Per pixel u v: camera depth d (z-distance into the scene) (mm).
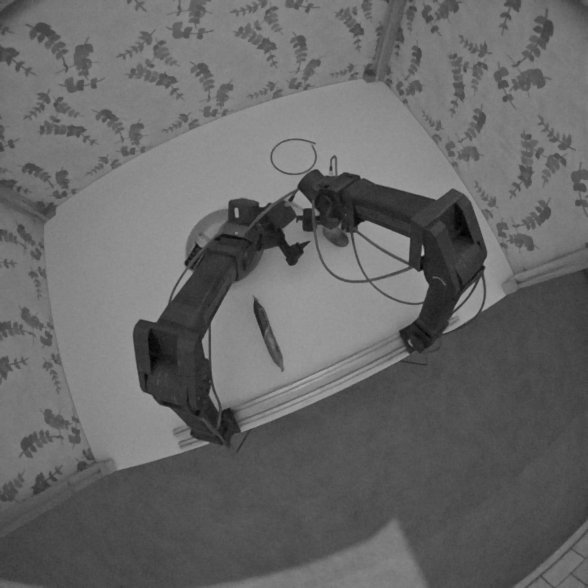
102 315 699
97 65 436
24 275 613
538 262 613
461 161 748
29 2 195
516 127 493
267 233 566
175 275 723
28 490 344
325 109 839
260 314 632
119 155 757
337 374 675
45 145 539
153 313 702
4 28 202
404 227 355
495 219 722
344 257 734
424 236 303
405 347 668
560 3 201
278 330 696
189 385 297
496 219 717
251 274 724
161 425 643
